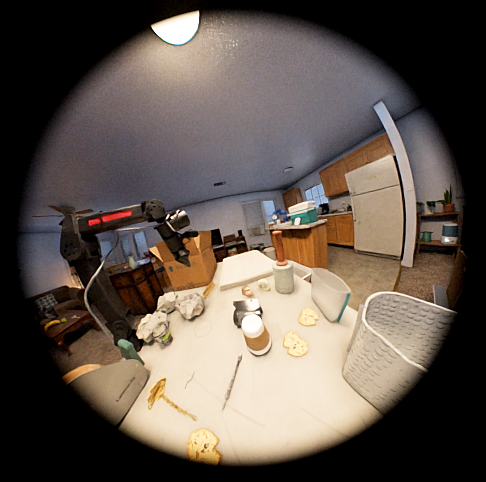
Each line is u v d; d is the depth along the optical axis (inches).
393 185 20.13
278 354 5.12
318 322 6.61
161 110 15.93
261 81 13.76
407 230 17.00
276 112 26.16
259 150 52.87
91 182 22.07
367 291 22.48
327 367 2.90
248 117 28.35
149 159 33.64
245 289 15.27
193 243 18.64
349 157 43.40
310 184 100.63
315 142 44.61
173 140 30.11
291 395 2.15
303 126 33.00
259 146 48.99
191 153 42.38
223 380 3.70
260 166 73.46
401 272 17.64
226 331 8.52
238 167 69.58
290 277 12.11
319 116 25.30
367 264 35.04
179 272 18.94
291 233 52.98
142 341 6.10
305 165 76.82
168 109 16.67
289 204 138.80
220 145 42.87
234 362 5.09
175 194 82.11
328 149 50.29
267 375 3.74
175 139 30.05
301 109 23.46
